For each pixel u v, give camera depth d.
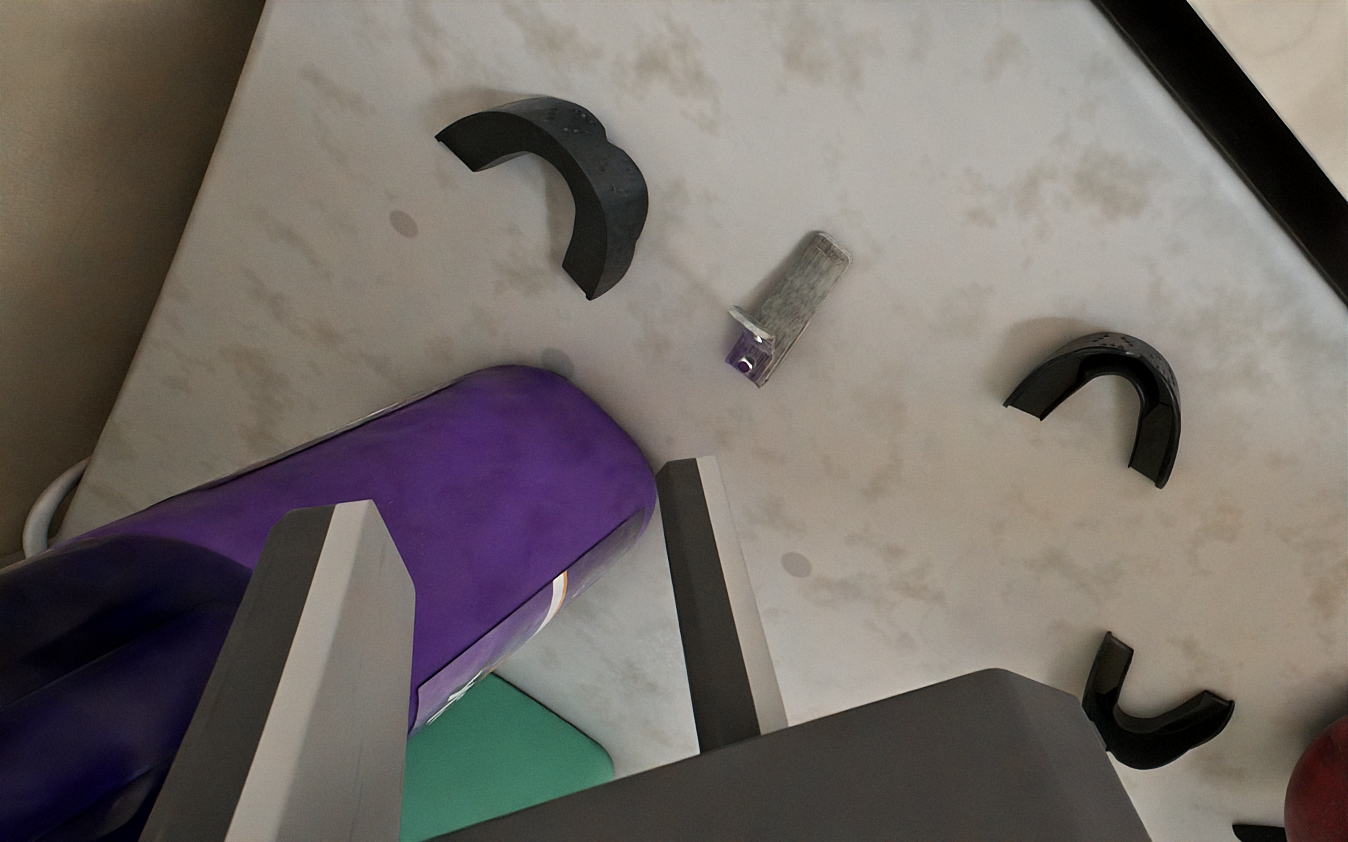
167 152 0.334
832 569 0.325
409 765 0.344
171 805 0.074
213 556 0.198
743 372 0.272
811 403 0.288
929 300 0.262
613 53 0.239
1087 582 0.308
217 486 0.217
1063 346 0.260
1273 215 0.242
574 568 0.274
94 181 0.323
